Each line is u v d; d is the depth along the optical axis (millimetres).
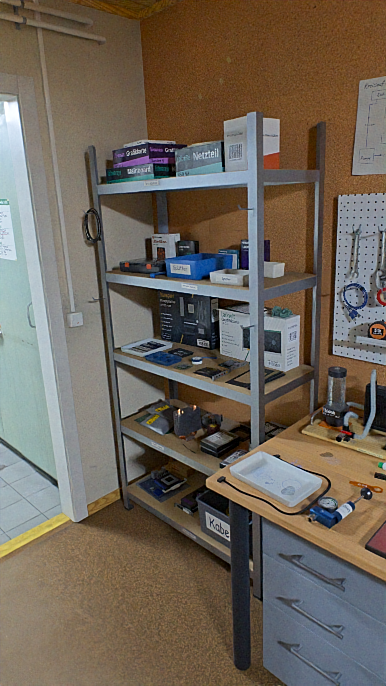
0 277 2546
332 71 1633
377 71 1531
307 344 1961
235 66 1903
